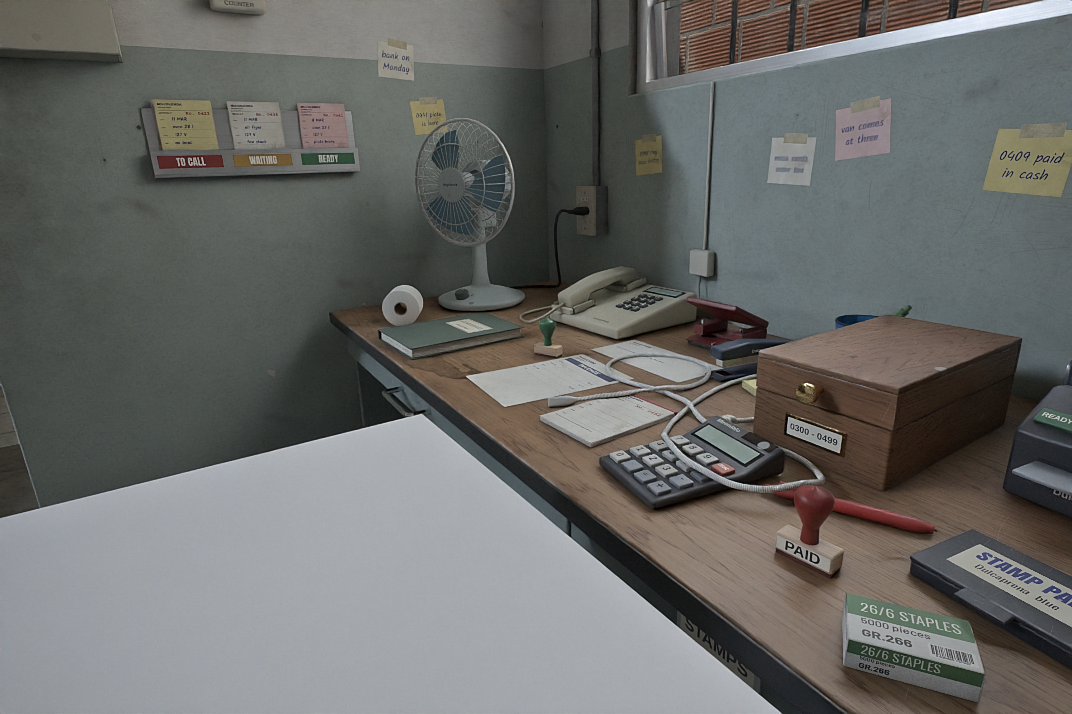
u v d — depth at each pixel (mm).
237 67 1235
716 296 1212
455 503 416
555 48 1523
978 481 582
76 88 1115
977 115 775
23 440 1199
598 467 635
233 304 1336
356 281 1463
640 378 895
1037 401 763
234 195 1287
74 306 1190
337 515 407
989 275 796
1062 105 702
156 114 1174
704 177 1183
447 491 432
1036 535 497
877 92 876
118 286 1219
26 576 355
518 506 410
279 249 1358
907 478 592
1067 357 741
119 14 1121
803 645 393
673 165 1248
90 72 1119
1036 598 404
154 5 1144
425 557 359
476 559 356
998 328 798
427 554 362
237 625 310
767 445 608
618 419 740
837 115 932
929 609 420
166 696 269
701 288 1243
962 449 646
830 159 955
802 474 606
